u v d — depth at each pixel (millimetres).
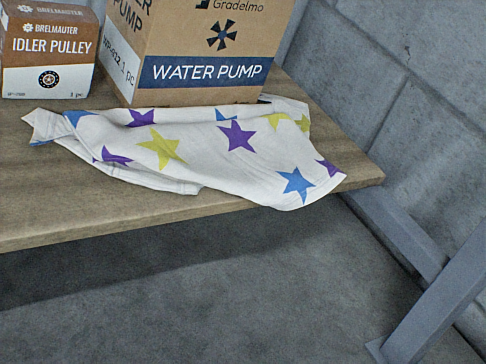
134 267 755
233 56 702
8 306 650
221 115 735
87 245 757
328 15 1000
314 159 738
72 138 610
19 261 702
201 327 717
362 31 945
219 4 638
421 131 873
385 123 927
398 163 915
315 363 732
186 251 808
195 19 634
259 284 806
